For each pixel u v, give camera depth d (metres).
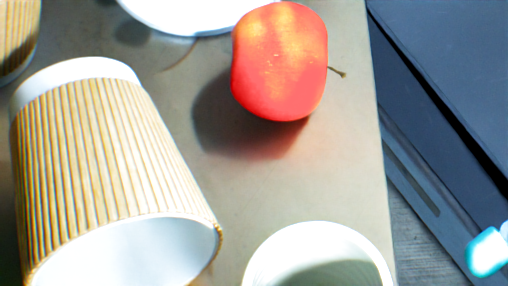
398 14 1.572
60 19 0.793
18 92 0.704
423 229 1.734
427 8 1.582
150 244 0.732
